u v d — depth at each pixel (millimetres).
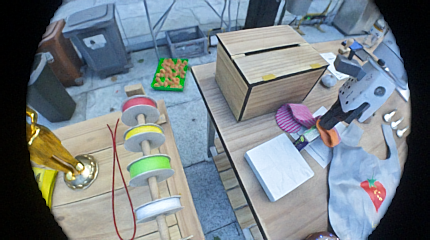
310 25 2585
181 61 1818
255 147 406
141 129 318
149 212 243
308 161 427
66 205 366
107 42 1362
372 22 2355
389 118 523
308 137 384
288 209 361
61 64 1315
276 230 337
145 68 1776
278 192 351
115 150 457
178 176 436
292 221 348
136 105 347
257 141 450
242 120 474
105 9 1251
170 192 413
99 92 1565
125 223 364
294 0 1744
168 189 418
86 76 1674
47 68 1057
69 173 375
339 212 354
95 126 496
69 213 357
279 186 359
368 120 499
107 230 351
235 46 411
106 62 1516
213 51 2001
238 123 477
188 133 1390
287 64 386
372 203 353
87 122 502
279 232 335
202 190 1156
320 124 382
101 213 370
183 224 376
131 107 339
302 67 385
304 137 385
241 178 395
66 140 462
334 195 368
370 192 366
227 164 1008
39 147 267
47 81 1062
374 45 813
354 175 398
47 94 1078
